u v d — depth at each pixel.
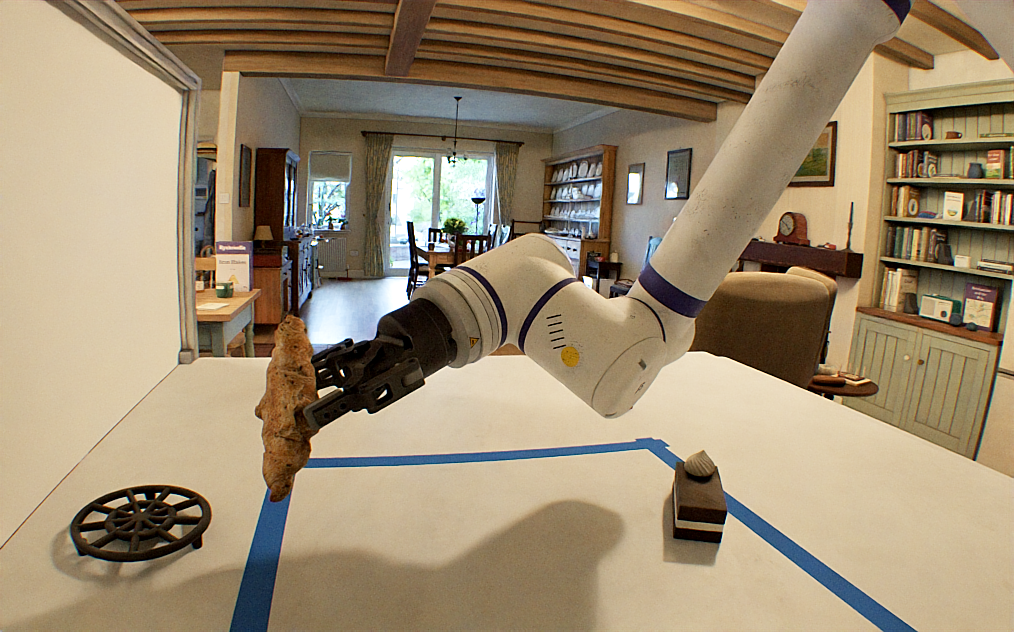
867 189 3.275
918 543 0.523
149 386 0.883
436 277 0.567
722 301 1.805
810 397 1.095
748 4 2.877
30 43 0.423
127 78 0.704
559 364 0.558
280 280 4.798
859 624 0.403
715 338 1.844
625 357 0.523
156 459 0.640
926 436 2.826
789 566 0.502
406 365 0.475
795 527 0.578
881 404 3.191
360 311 6.652
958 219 2.836
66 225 0.568
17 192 0.448
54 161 0.521
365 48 4.328
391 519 0.574
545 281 0.579
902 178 3.136
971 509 0.587
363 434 0.801
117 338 0.744
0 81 0.384
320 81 6.923
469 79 4.793
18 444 0.453
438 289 0.547
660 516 0.610
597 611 0.442
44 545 0.417
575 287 0.577
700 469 0.618
